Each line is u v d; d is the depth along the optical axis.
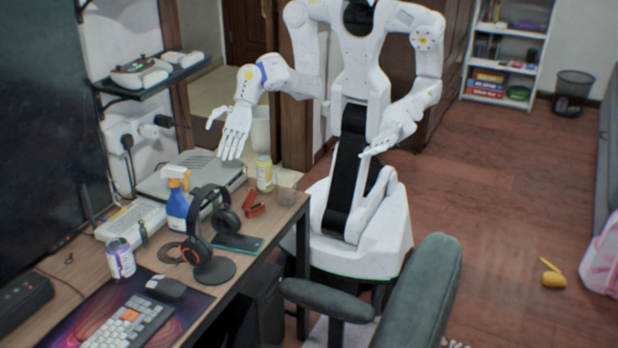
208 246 1.323
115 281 1.425
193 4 4.233
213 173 1.769
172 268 1.474
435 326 0.860
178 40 1.837
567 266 2.521
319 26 2.896
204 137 3.608
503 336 2.164
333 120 2.068
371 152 1.455
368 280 2.135
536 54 3.930
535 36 3.681
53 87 1.324
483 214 2.874
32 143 1.314
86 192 1.503
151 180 1.733
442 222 2.814
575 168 3.280
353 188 2.084
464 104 4.083
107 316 1.320
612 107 3.194
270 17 2.798
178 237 1.589
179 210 1.555
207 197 1.306
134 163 1.810
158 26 1.750
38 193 1.374
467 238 2.700
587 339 2.151
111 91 1.510
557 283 2.370
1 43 1.167
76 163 1.464
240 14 4.466
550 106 4.051
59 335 1.269
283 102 3.042
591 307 2.299
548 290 2.386
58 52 1.309
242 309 1.863
